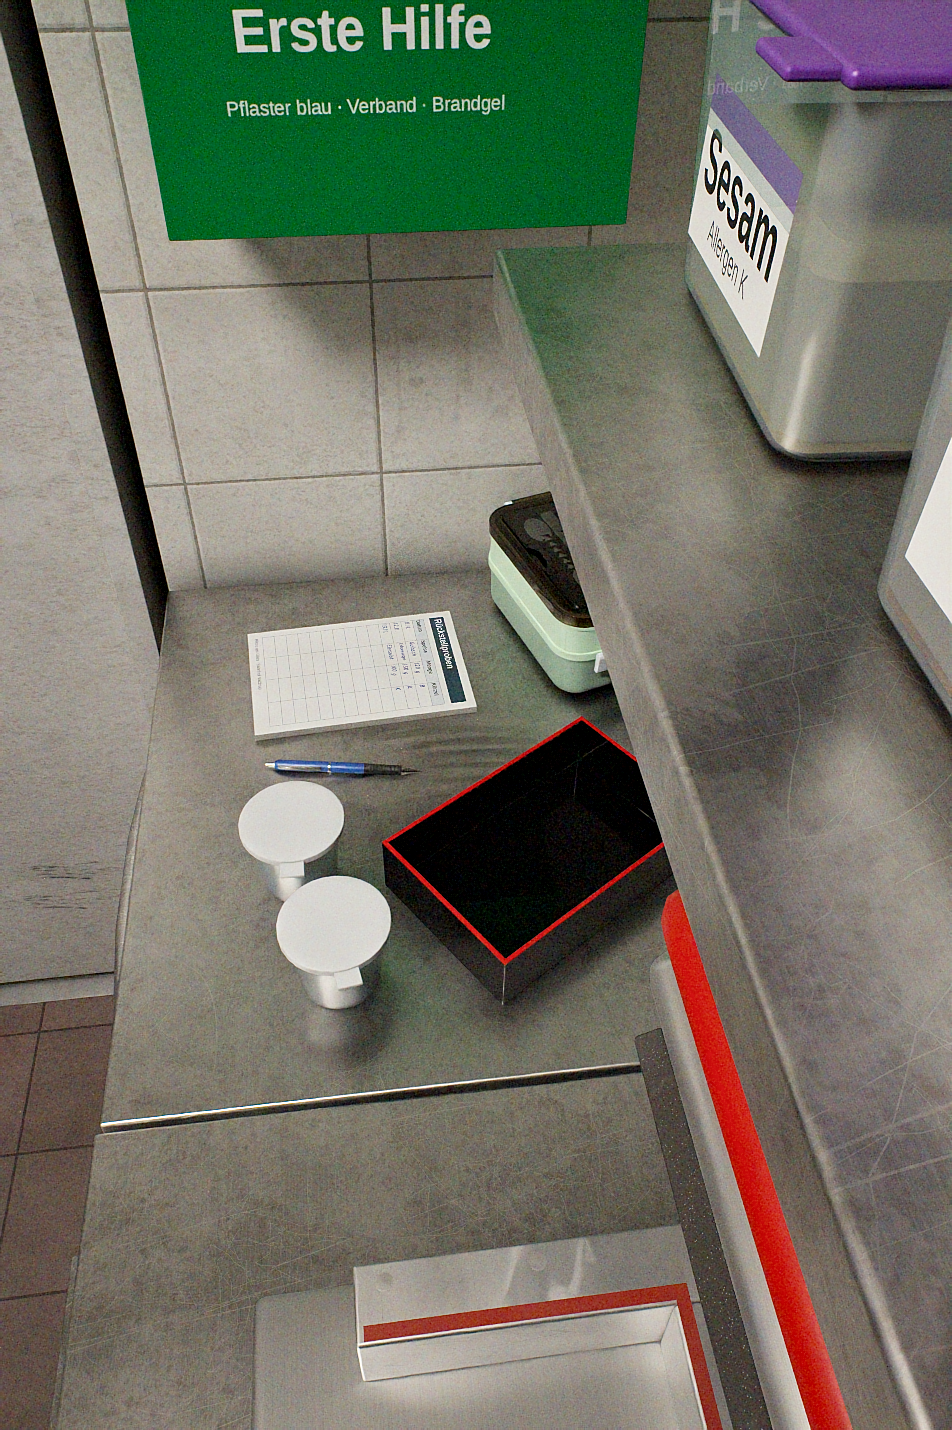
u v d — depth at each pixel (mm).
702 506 335
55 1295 1477
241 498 1127
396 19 714
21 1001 1796
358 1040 793
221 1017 805
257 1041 791
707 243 399
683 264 470
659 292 448
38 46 932
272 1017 805
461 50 731
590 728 952
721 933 232
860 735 263
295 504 1140
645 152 942
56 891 1668
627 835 928
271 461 1101
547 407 383
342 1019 805
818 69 271
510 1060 782
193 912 872
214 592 1172
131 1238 692
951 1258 177
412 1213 705
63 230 965
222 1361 643
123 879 1032
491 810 937
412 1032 798
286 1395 553
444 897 879
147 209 923
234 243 951
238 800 958
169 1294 669
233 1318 660
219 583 1197
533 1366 563
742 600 301
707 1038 247
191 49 711
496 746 1010
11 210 911
